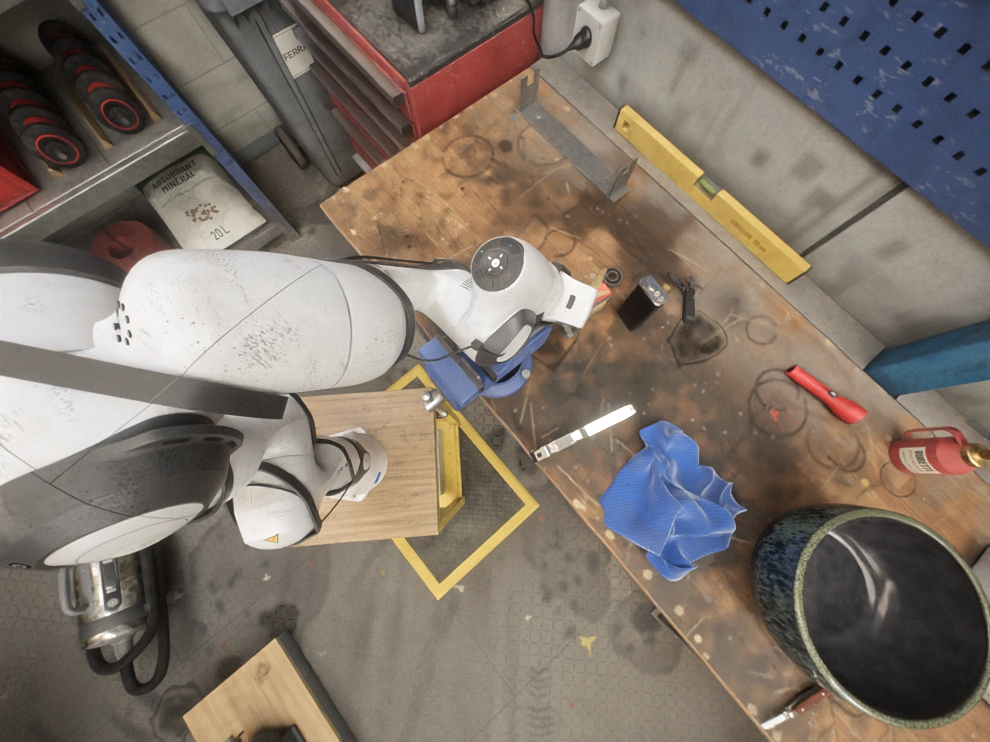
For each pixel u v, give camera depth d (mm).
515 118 876
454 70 837
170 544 1476
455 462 1400
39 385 179
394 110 918
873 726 600
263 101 1726
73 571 1222
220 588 1440
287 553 1471
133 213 1662
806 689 612
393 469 849
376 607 1428
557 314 514
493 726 1341
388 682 1371
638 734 1338
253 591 1439
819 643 606
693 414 716
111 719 1340
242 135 1776
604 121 876
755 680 614
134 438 184
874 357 745
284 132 1698
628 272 785
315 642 1400
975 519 675
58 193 1125
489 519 1495
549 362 739
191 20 1377
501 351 459
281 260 232
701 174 784
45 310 193
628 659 1392
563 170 844
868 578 628
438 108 887
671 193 831
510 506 1507
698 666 1388
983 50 431
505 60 908
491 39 839
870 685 547
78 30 1164
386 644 1399
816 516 552
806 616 618
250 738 1264
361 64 855
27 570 1452
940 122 491
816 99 575
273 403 244
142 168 1183
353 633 1407
